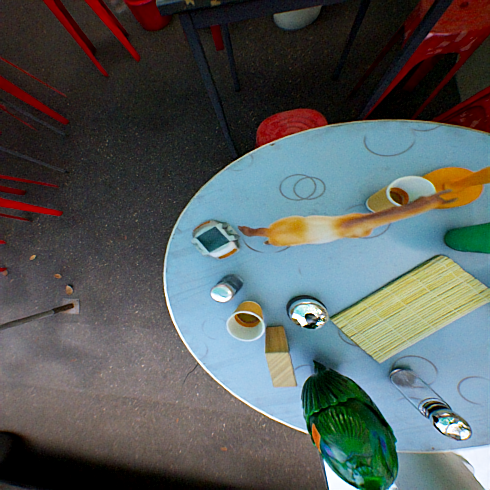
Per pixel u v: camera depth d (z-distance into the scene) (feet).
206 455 3.432
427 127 0.944
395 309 0.906
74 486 3.821
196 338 1.079
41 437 4.000
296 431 3.212
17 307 4.268
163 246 3.772
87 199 4.114
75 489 3.814
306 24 3.500
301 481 3.161
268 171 1.061
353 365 0.944
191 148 3.782
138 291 3.810
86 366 3.910
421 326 0.882
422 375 0.895
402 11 3.276
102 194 4.059
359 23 2.531
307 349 0.981
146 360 3.706
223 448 3.387
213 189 1.107
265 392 1.004
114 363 3.812
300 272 1.006
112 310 3.882
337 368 0.954
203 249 1.022
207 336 1.069
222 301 0.794
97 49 4.271
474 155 0.906
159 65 3.994
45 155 4.356
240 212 1.074
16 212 4.408
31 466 4.004
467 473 0.969
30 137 4.453
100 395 3.830
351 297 0.960
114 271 3.920
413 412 0.893
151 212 3.852
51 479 3.912
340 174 0.999
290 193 1.035
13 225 4.403
